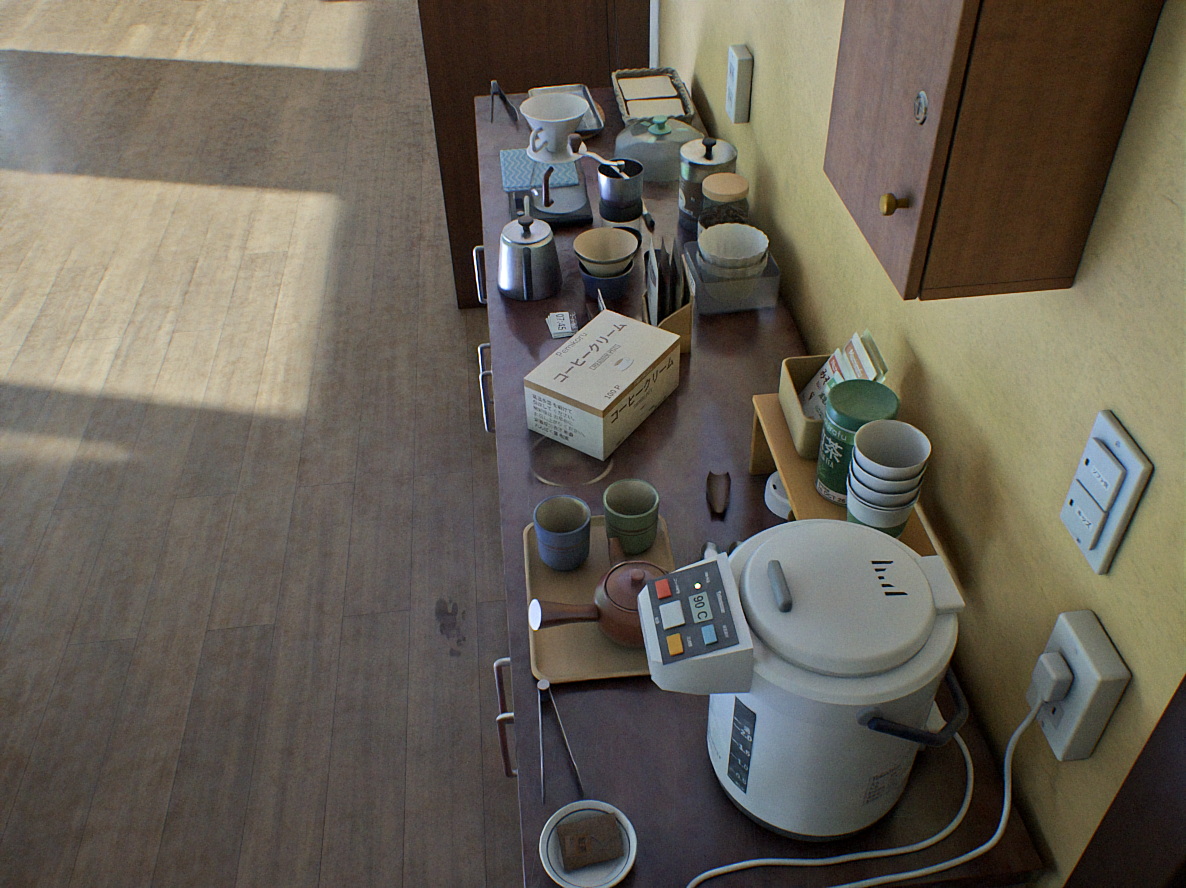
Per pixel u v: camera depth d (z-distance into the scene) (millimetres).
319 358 3075
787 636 854
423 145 4154
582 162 2098
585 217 1890
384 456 2737
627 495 1282
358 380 2989
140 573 2442
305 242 3593
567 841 981
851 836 999
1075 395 868
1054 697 866
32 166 4093
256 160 4087
